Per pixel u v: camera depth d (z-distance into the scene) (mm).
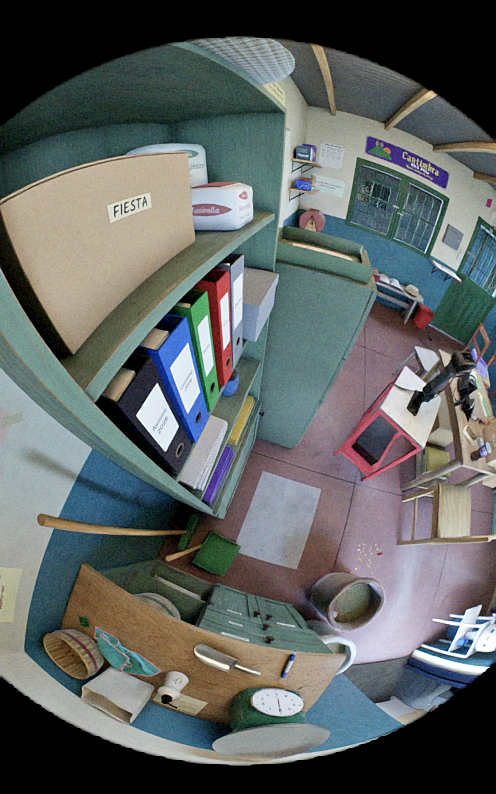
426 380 1480
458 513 898
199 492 652
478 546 992
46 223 83
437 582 939
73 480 470
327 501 1443
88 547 548
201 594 1041
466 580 836
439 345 2407
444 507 938
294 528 1351
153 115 154
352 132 968
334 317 685
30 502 326
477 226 1032
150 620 429
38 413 337
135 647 357
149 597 664
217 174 373
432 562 1059
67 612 378
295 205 1934
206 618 559
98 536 602
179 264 247
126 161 108
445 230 1426
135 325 181
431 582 958
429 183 1046
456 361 712
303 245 697
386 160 1112
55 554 394
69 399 124
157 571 1106
